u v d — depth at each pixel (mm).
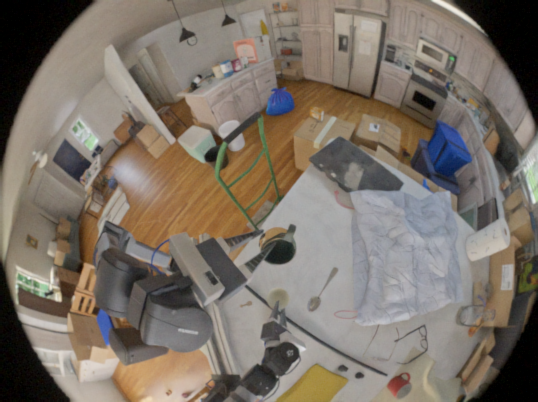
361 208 613
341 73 2290
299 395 371
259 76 2038
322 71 2631
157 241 1840
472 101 858
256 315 558
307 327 511
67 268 1474
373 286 488
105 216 2286
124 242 297
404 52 1417
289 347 299
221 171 2135
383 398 274
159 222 1965
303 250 641
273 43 2947
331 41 1879
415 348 355
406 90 1800
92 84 1480
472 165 943
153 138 2375
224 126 2039
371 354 407
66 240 1827
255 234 313
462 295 339
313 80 3047
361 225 614
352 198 638
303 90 2848
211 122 2097
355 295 526
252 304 579
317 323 511
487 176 633
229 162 2184
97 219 2419
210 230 1778
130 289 125
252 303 581
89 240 2215
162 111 2394
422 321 403
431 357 296
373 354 405
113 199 2363
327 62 2367
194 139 2001
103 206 2477
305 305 549
